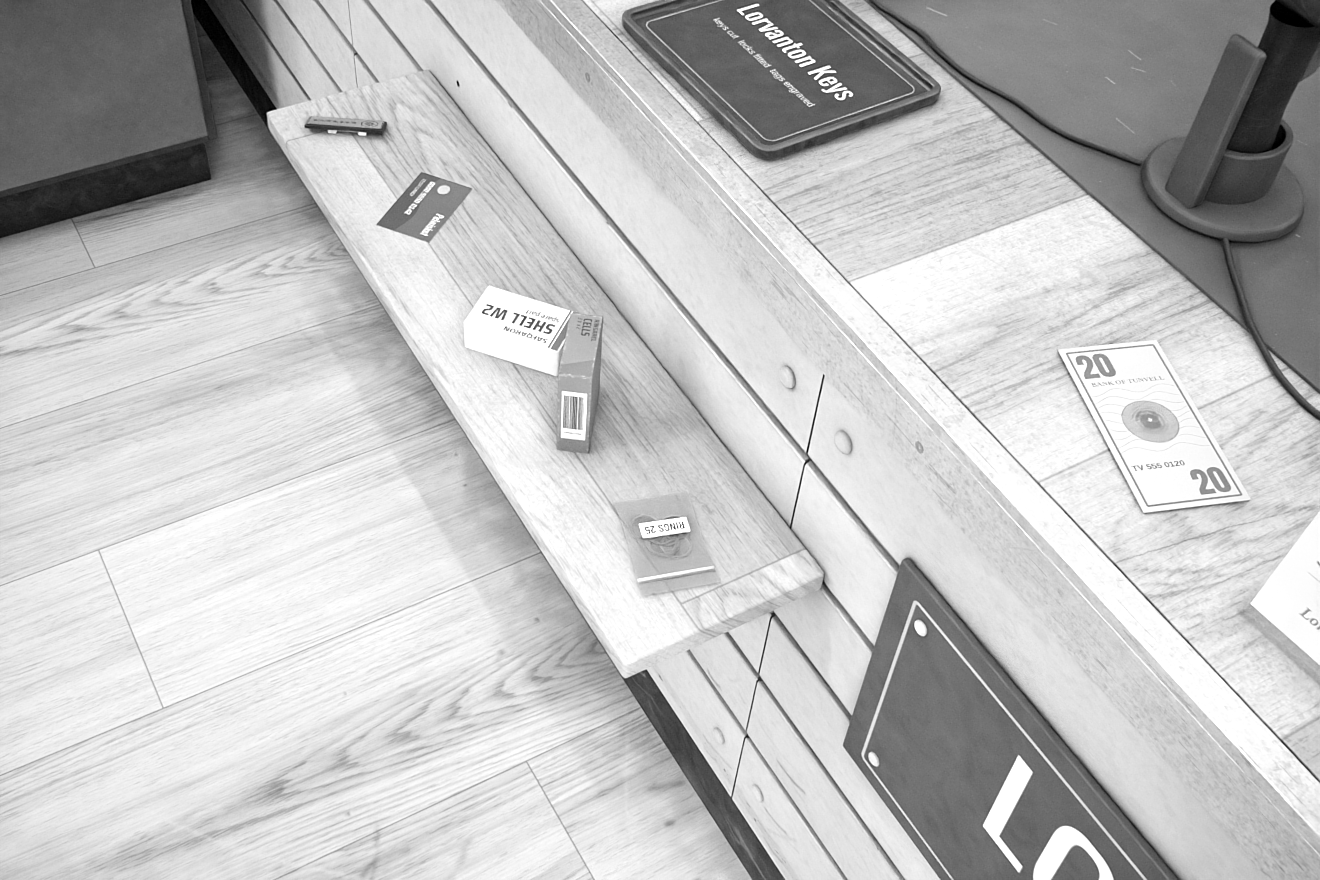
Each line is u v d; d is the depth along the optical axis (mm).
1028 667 902
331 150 1395
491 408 1187
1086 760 881
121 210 2133
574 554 1094
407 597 1712
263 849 1494
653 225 1156
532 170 1343
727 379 1135
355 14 1655
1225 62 889
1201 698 718
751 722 1339
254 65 2186
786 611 1188
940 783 1039
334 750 1574
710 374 1159
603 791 1562
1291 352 885
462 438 1882
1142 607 753
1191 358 880
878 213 953
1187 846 822
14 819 1498
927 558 963
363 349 1977
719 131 1001
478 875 1490
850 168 983
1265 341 890
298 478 1821
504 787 1558
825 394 1007
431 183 1370
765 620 1231
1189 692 720
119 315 1990
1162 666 730
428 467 1846
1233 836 727
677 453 1167
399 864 1493
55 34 1848
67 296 2008
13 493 1777
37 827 1494
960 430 828
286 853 1493
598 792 1561
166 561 1724
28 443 1830
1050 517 790
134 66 1935
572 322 1133
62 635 1648
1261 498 809
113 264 2056
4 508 1761
